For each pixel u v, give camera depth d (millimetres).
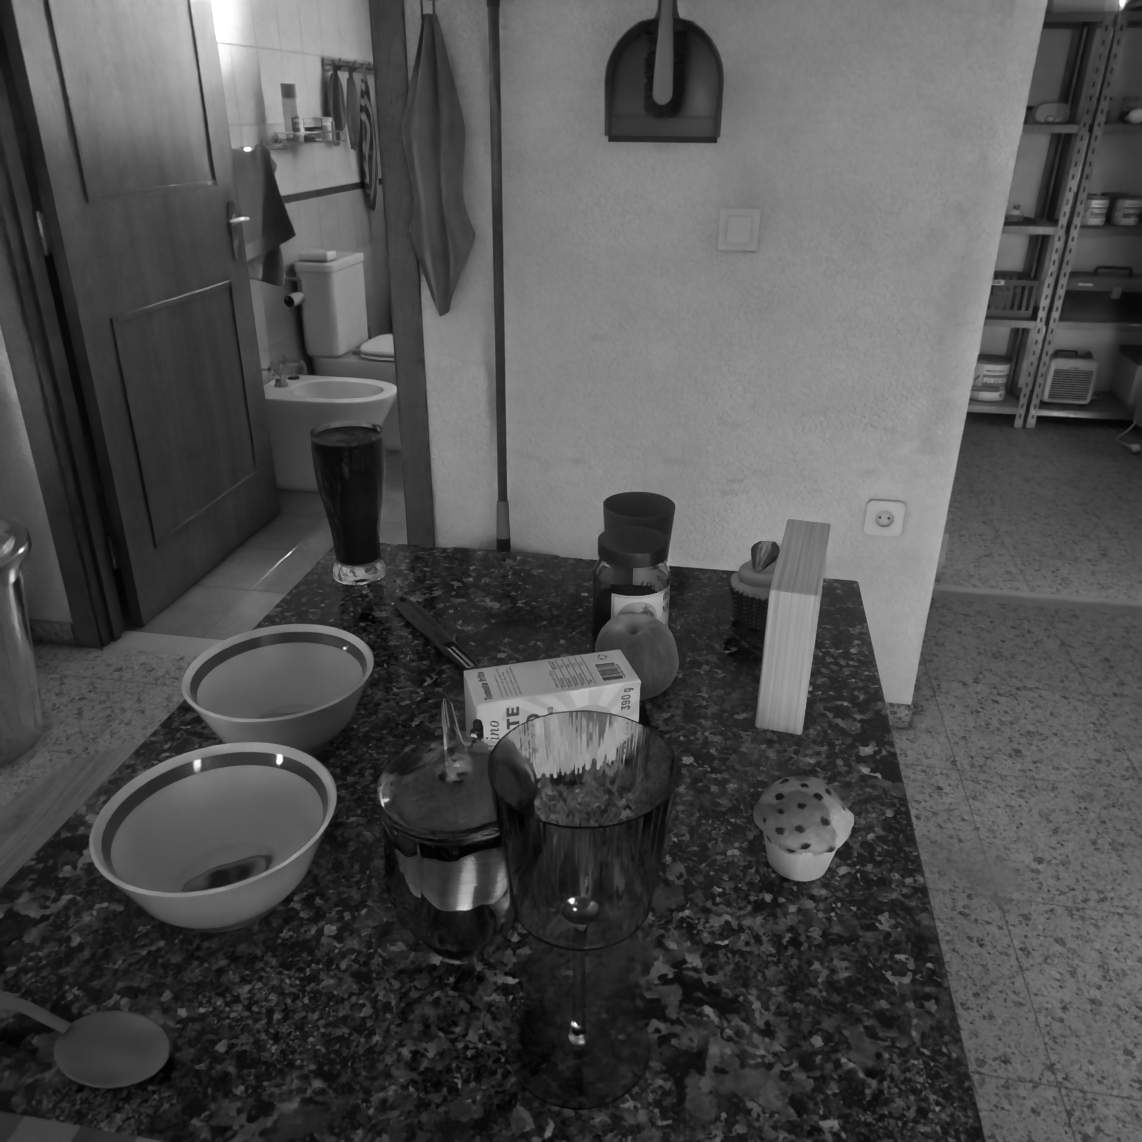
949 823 2058
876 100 1821
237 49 3418
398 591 988
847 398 2060
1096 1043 1581
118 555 2700
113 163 2500
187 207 2842
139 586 2752
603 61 1870
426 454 2270
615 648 783
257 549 3298
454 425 2239
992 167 1835
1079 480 3983
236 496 3256
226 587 3035
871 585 2230
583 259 2032
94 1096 485
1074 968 1716
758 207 1932
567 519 2290
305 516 3567
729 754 742
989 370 4614
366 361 4029
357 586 998
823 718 788
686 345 2071
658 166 1932
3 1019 525
